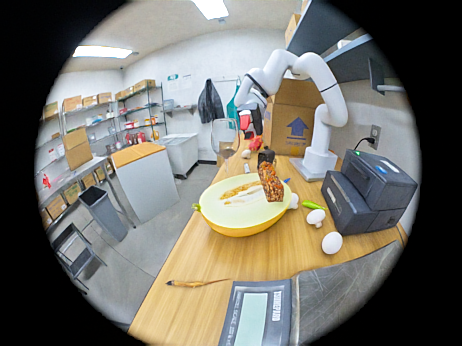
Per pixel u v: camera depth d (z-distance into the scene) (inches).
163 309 4.16
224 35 59.89
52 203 25.75
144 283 25.78
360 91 14.41
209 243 9.68
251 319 3.45
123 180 40.61
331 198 11.21
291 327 2.29
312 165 18.59
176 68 77.44
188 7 28.41
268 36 54.70
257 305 4.20
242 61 68.11
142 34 40.63
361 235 7.24
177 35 55.93
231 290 5.50
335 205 10.10
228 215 8.52
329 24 9.06
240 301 4.69
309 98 19.79
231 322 3.48
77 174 21.39
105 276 21.59
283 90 19.86
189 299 5.25
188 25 46.26
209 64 72.91
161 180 55.85
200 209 9.08
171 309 4.31
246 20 44.51
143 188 48.86
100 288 15.82
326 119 14.16
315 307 2.69
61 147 37.63
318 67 9.42
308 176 17.40
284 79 18.01
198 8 30.77
